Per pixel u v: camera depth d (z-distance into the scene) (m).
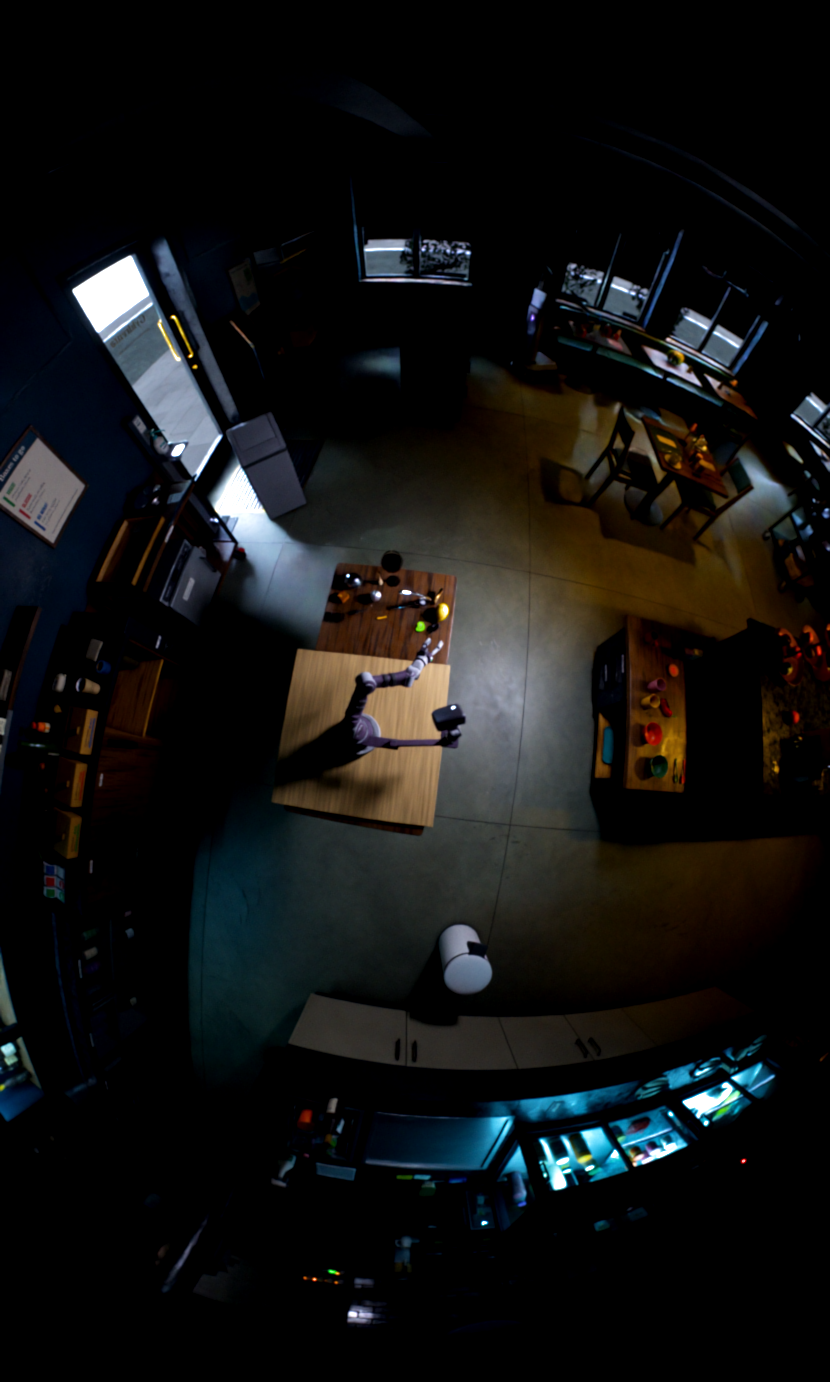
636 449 2.784
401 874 2.004
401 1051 1.288
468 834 2.049
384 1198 1.001
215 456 2.651
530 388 3.005
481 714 2.211
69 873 1.165
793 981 1.114
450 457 2.714
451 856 2.021
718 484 1.789
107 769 1.413
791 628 2.301
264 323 2.207
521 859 2.000
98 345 0.921
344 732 1.169
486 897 1.954
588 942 1.841
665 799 2.035
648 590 2.390
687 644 1.713
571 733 2.166
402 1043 1.356
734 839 1.921
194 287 1.250
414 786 1.391
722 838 1.933
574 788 2.086
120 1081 1.024
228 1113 1.472
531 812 2.064
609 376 2.892
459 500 2.593
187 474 2.152
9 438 0.740
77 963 1.080
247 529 2.593
